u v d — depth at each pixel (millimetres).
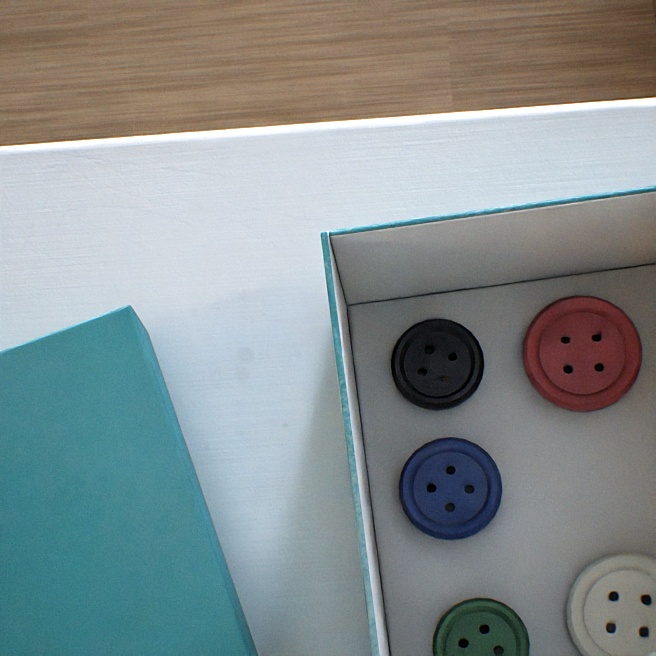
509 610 436
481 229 423
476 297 463
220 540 454
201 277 472
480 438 454
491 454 452
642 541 444
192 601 426
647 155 471
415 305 464
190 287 471
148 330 469
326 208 474
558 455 451
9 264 477
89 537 432
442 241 428
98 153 483
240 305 469
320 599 448
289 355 465
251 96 1287
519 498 449
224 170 479
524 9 1289
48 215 479
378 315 464
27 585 430
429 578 445
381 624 416
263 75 1290
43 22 1314
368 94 1281
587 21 1283
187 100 1290
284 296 469
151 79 1296
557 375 452
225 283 471
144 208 478
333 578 449
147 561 429
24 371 444
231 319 468
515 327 460
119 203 479
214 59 1296
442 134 477
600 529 445
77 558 431
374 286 454
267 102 1285
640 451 450
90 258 475
